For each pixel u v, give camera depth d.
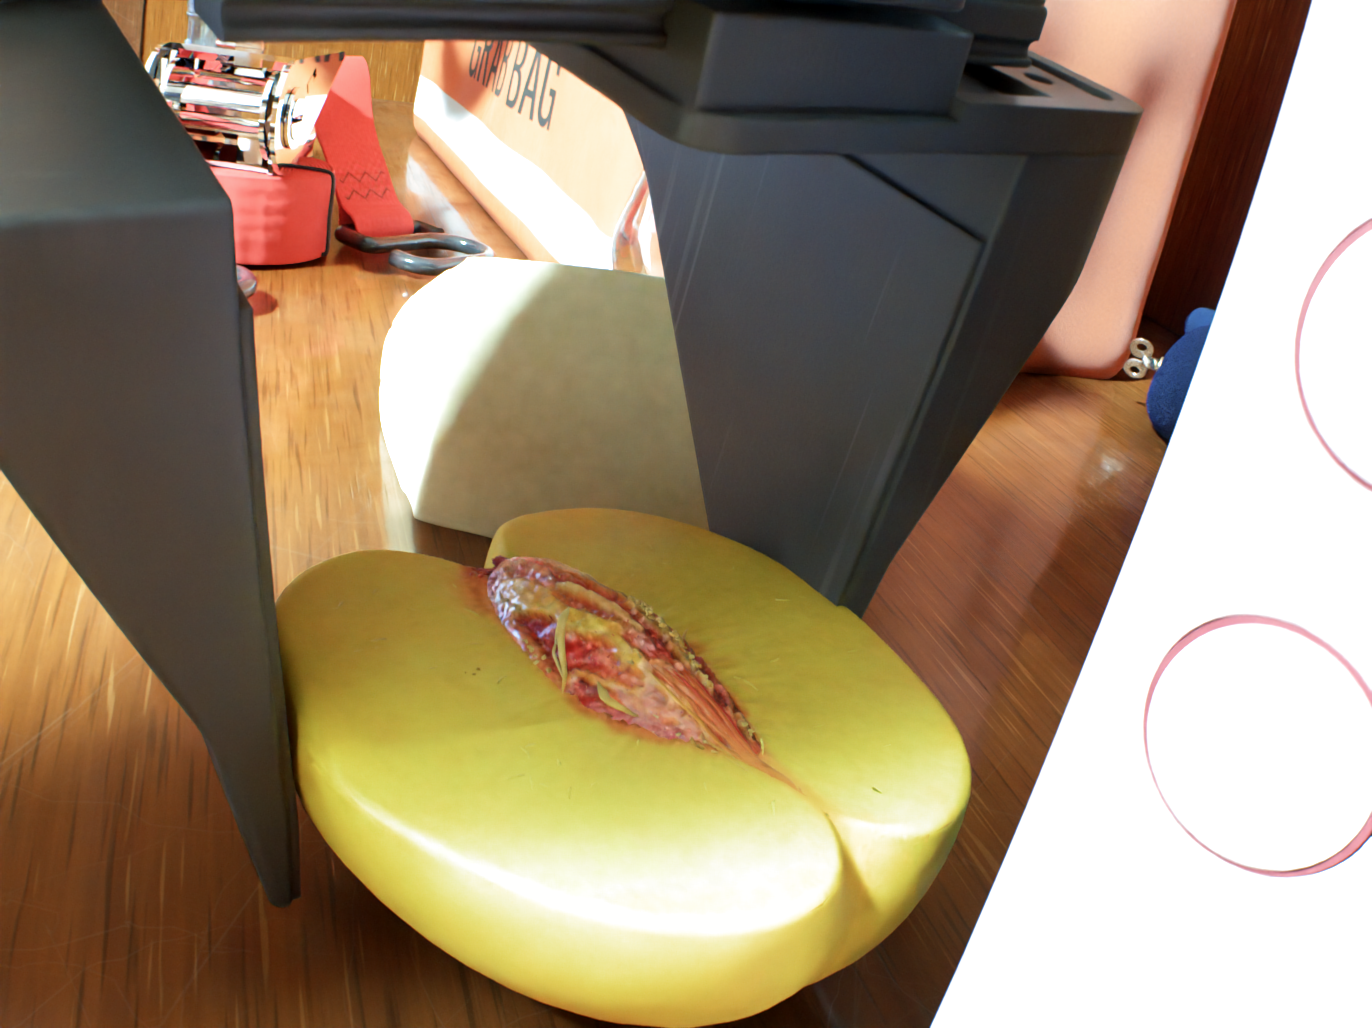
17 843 0.125
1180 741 0.061
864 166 0.131
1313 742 0.055
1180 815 0.061
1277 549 0.056
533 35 0.085
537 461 0.209
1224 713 0.059
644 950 0.093
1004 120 0.109
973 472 0.293
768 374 0.148
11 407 0.072
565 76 0.368
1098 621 0.232
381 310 0.314
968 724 0.189
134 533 0.083
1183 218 0.493
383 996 0.119
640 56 0.095
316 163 0.348
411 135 0.556
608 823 0.101
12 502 0.189
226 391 0.081
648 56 0.094
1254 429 0.057
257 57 0.307
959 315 0.123
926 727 0.124
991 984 0.075
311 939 0.123
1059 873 0.069
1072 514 0.282
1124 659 0.066
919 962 0.139
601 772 0.107
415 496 0.216
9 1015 0.105
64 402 0.074
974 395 0.133
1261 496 0.056
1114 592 0.073
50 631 0.161
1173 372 0.341
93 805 0.133
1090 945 0.067
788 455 0.147
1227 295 0.064
